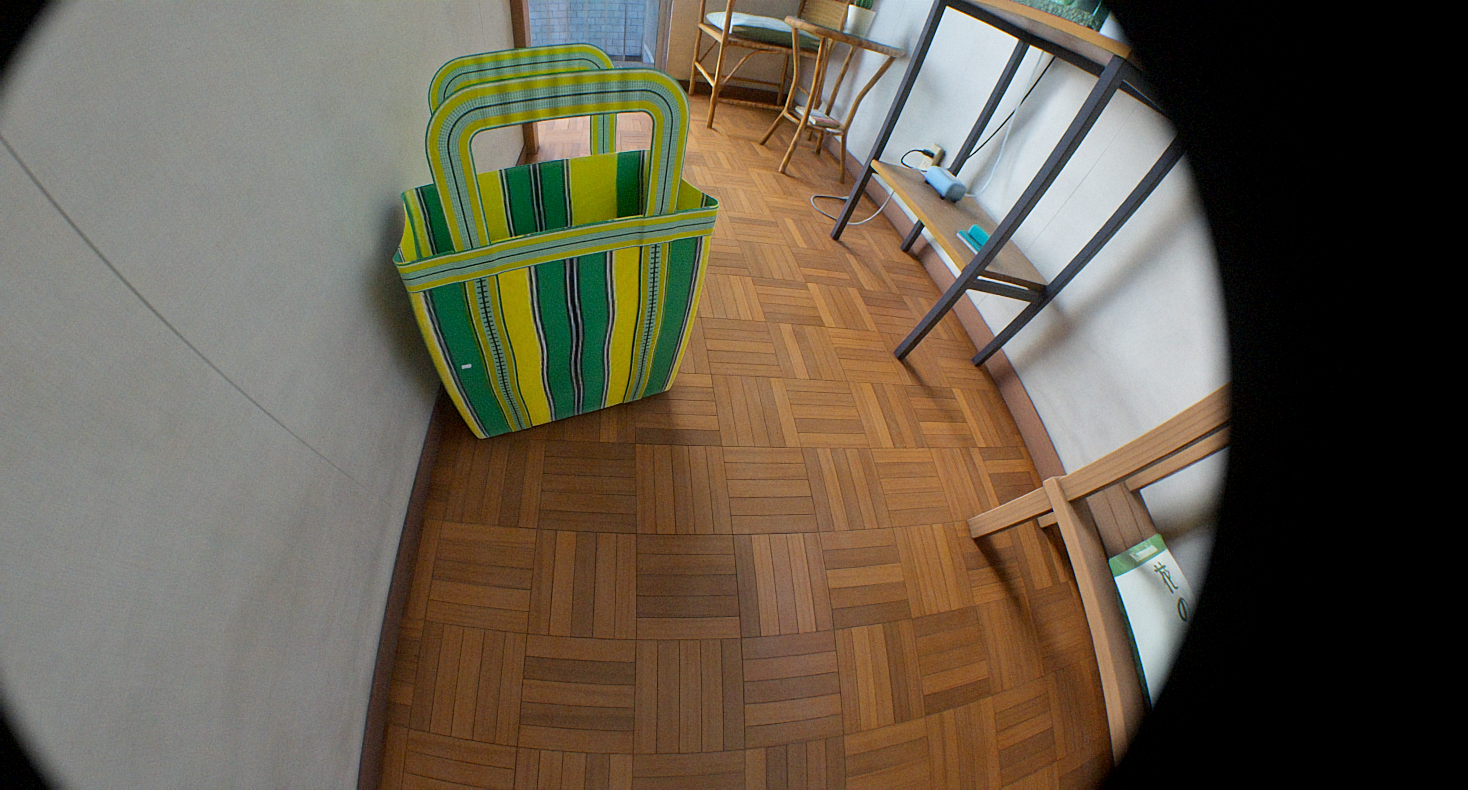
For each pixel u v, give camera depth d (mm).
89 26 86
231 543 231
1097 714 290
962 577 475
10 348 89
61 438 116
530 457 630
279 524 285
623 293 453
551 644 475
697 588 510
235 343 238
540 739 407
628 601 505
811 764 364
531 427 661
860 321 792
